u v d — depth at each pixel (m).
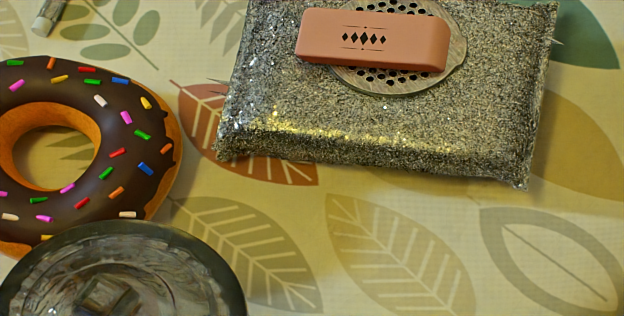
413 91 0.583
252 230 0.602
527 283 0.587
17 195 0.574
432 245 0.596
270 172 0.613
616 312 0.588
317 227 0.602
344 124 0.582
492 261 0.591
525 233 0.596
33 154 0.620
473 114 0.582
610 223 0.596
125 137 0.578
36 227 0.568
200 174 0.614
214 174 0.614
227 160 0.609
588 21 0.637
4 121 0.596
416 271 0.591
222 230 0.603
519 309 0.583
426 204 0.604
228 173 0.613
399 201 0.605
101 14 0.647
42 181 0.615
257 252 0.598
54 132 0.624
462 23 0.599
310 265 0.595
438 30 0.586
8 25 0.646
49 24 0.639
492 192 0.604
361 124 0.582
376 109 0.584
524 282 0.587
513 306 0.583
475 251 0.593
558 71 0.627
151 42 0.640
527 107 0.591
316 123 0.582
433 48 0.583
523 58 0.596
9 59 0.604
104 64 0.637
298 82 0.590
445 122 0.581
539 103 0.594
